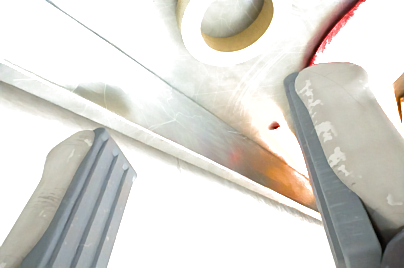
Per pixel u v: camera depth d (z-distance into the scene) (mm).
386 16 391
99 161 65
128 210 268
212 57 358
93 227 59
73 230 54
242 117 509
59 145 69
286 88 59
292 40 406
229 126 510
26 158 217
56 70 244
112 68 314
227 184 457
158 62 376
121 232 249
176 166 370
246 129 540
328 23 400
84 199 58
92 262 57
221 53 357
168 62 380
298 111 52
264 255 430
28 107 242
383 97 579
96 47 311
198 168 412
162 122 337
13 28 231
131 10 316
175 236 300
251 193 513
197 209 357
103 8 306
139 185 298
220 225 379
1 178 195
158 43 355
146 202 293
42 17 266
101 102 269
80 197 58
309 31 402
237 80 438
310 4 369
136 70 353
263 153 585
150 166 328
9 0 244
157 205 303
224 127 488
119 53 342
